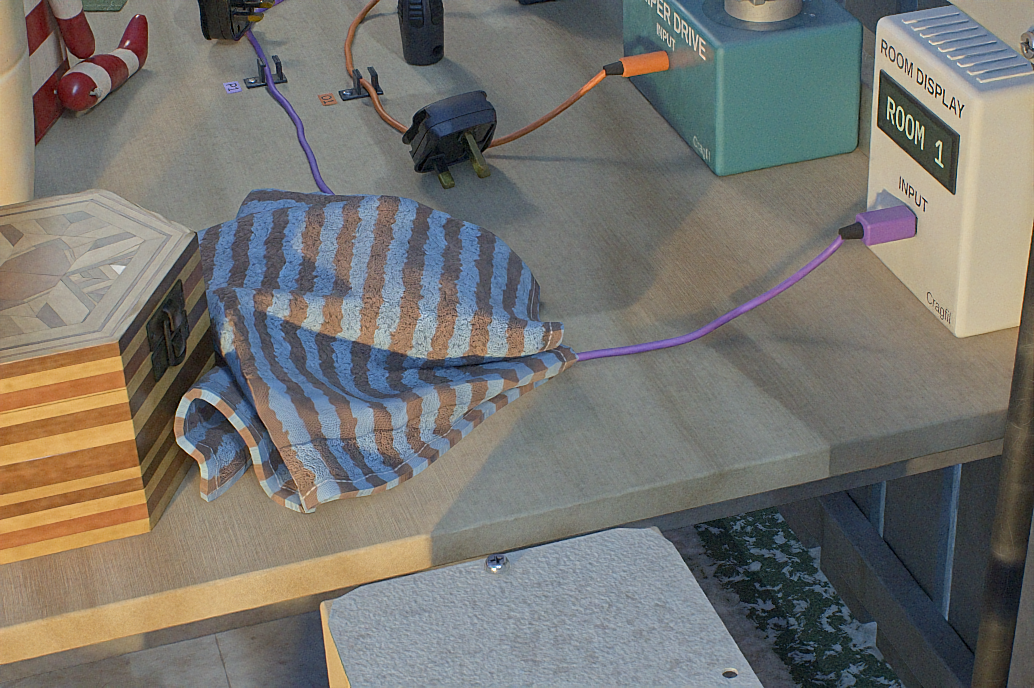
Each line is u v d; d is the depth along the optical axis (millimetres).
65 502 813
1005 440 754
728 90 1054
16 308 808
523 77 1206
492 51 1242
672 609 726
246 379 852
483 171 1070
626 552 756
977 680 811
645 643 711
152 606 799
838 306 963
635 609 727
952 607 1636
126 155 1139
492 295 925
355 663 709
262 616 869
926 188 927
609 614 725
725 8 1078
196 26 1297
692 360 928
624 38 1184
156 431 830
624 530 767
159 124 1173
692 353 933
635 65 1110
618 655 706
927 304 950
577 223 1046
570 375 921
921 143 920
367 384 904
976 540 1568
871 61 1104
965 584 1603
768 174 1084
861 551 1729
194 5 1329
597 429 883
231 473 850
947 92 889
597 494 842
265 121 1170
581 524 845
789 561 2084
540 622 723
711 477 853
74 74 1160
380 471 850
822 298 970
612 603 730
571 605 730
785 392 901
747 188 1071
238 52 1258
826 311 959
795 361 923
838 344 934
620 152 1114
